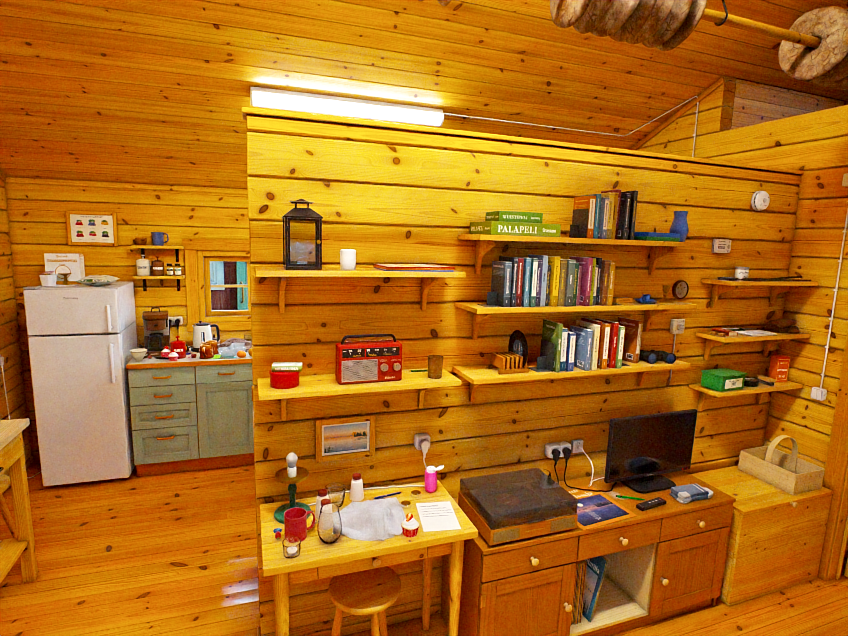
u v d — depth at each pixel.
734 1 2.683
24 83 2.742
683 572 2.424
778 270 2.936
